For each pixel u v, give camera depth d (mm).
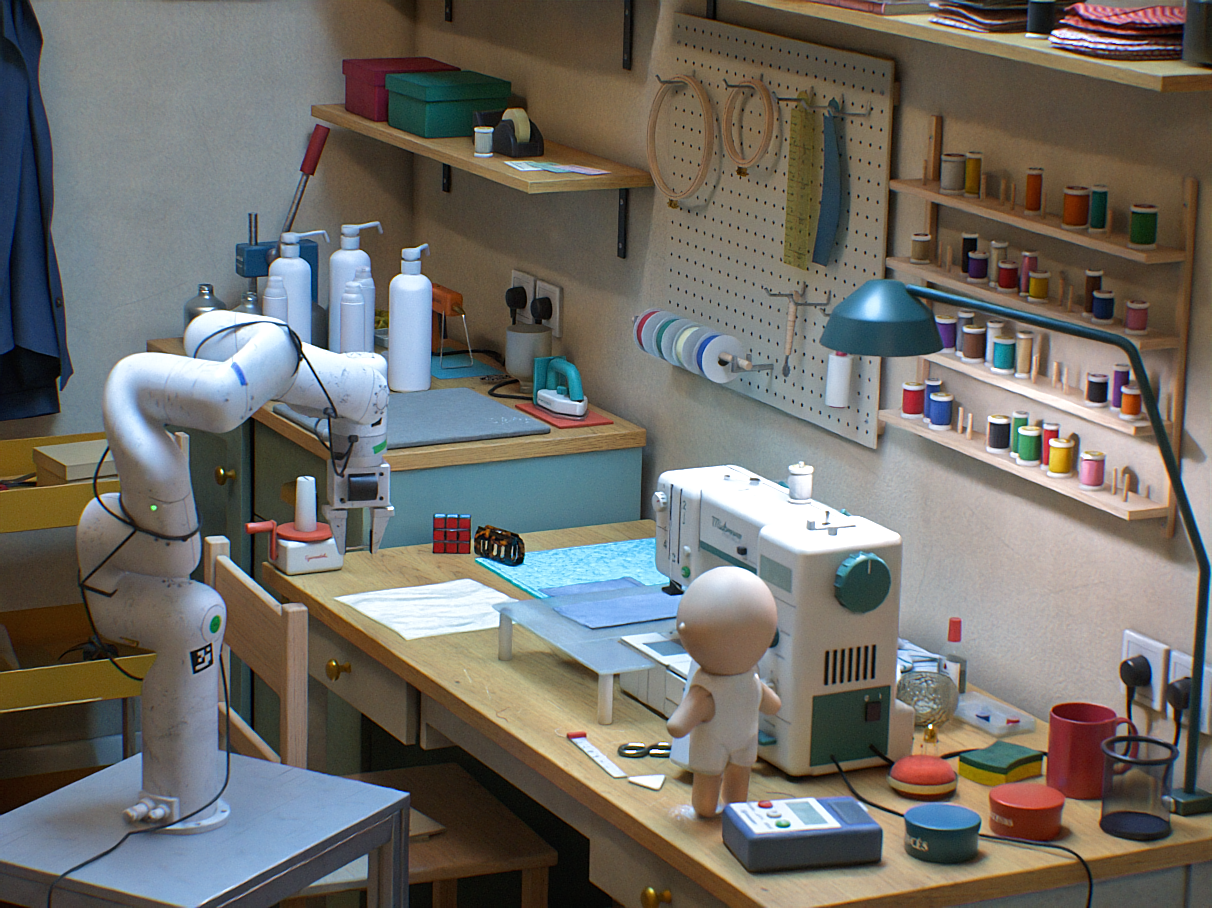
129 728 5667
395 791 4269
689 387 5037
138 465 3956
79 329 5658
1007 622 4317
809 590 3913
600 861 3979
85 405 5694
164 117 5644
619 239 5185
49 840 4064
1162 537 4001
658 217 5079
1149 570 4031
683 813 3856
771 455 4831
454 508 5007
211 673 4085
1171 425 3941
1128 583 4072
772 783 3967
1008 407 4272
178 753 4084
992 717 4233
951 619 4295
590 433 5093
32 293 5437
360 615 4598
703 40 4868
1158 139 3940
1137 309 3915
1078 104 4078
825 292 4620
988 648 4363
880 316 3868
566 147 5308
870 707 3986
